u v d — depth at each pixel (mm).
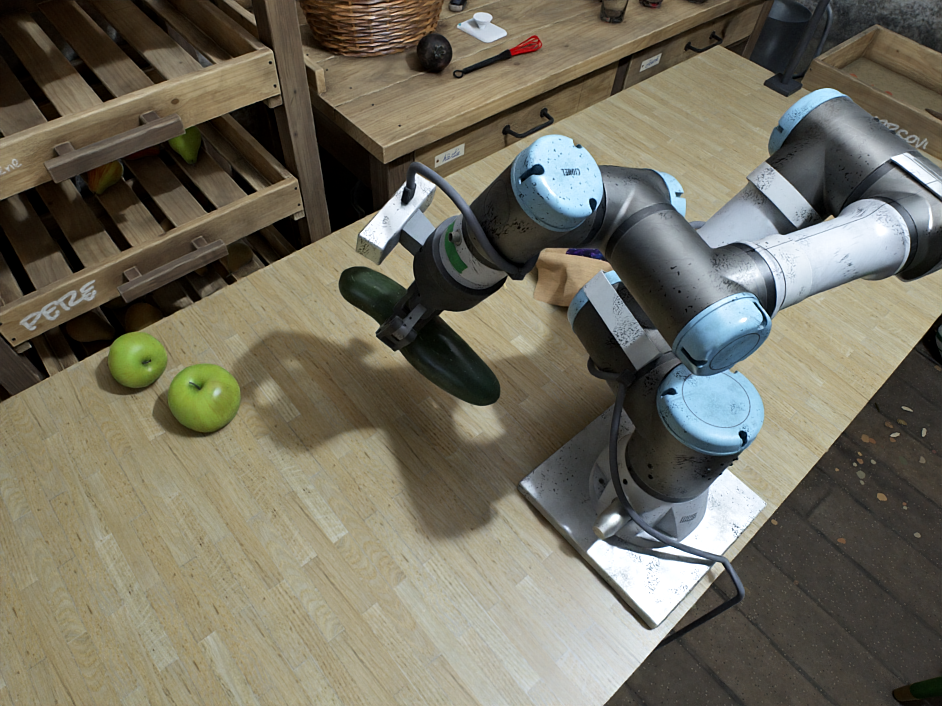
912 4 1777
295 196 1019
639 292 424
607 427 728
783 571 1462
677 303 394
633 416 567
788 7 1939
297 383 765
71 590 603
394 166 1086
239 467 693
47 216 1236
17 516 645
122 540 636
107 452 695
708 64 1306
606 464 654
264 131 1465
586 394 777
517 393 772
